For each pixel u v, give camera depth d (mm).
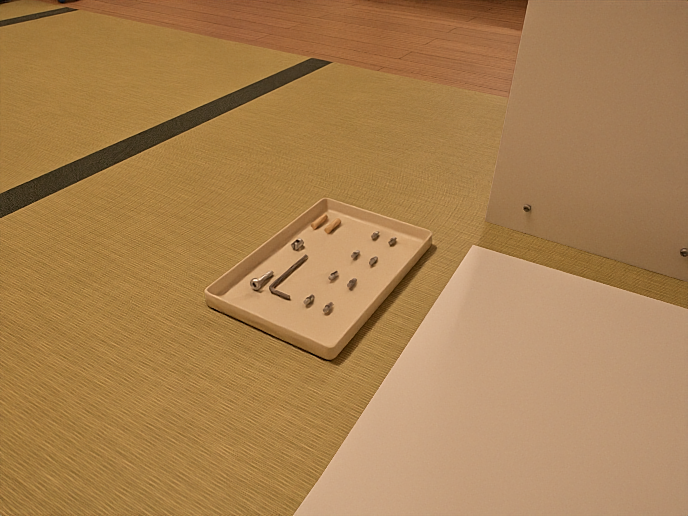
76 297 612
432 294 632
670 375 501
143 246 693
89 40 1412
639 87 590
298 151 923
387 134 988
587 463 426
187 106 1070
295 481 441
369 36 1511
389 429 446
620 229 673
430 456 427
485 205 796
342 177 854
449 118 1056
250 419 487
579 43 599
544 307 572
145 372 528
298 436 475
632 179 638
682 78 567
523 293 590
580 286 602
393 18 1682
